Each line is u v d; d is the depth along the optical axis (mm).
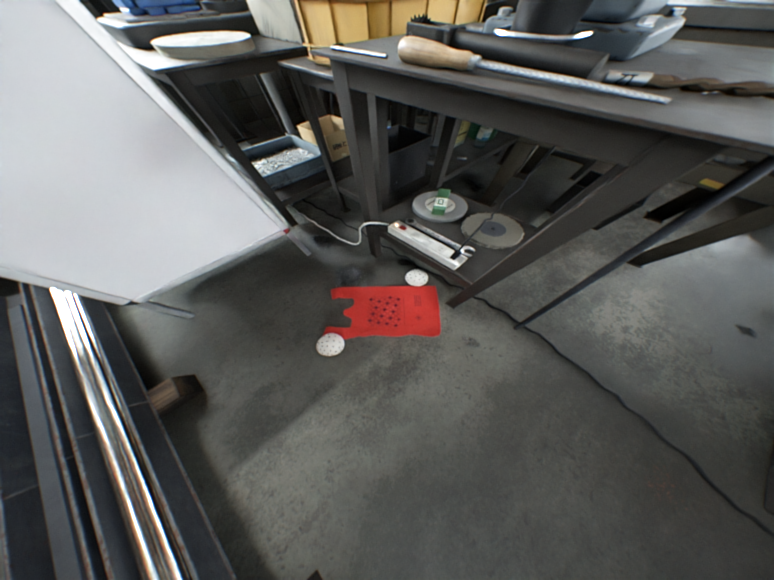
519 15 244
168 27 594
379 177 731
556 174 1423
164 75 518
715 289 912
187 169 557
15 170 405
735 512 542
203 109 591
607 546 513
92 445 537
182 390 650
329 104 2196
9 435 547
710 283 929
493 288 925
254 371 743
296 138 1153
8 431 551
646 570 492
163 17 594
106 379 613
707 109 176
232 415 671
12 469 507
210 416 670
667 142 179
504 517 541
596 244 1065
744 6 422
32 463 535
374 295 897
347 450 619
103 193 493
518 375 728
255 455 615
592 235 1100
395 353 773
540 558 503
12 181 410
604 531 526
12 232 449
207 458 612
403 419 660
